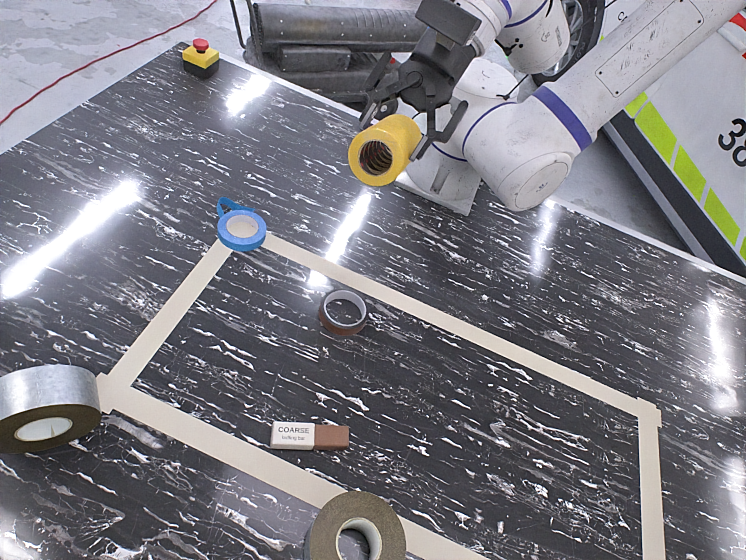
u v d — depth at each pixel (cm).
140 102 117.8
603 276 119.1
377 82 68.1
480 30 61.5
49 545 61.2
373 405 83.5
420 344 93.7
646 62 88.7
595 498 82.7
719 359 110.9
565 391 95.0
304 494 72.1
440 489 77.4
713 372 107.9
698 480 89.8
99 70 236.8
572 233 126.8
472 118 102.2
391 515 67.7
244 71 136.7
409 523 73.1
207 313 86.8
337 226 107.9
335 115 134.1
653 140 241.2
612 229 132.2
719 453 94.7
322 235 105.1
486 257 113.3
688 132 223.9
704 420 98.9
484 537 74.4
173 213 99.0
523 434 87.0
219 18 294.8
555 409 91.9
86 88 226.4
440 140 66.3
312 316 91.7
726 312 121.9
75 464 67.4
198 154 111.5
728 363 110.8
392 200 117.8
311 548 62.9
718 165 209.8
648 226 267.3
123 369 77.0
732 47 205.3
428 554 71.1
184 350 81.5
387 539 65.7
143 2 285.2
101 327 80.5
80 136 106.1
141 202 98.8
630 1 256.7
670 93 233.4
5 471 64.9
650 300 117.8
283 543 67.5
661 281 123.4
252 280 93.5
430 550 71.5
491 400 89.8
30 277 82.9
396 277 102.8
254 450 74.2
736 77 201.7
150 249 92.3
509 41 72.1
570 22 317.8
